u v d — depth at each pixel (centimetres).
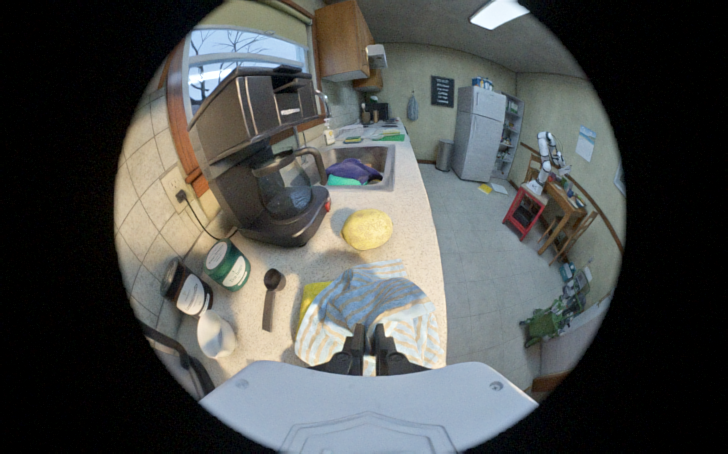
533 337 32.2
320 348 11.6
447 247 127.5
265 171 21.7
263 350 11.9
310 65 61.8
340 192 43.7
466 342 60.8
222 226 30.7
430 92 184.8
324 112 89.9
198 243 21.2
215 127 10.7
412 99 197.8
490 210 159.8
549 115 66.8
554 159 66.4
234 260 19.3
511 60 62.2
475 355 50.3
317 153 27.7
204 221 24.6
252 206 28.9
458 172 226.1
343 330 12.1
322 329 13.7
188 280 11.1
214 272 14.7
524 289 73.3
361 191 42.8
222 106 8.8
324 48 56.2
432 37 94.2
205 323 9.0
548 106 60.2
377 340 7.3
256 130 13.0
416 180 46.2
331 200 40.9
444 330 14.8
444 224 150.4
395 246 27.6
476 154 183.8
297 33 34.3
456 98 179.3
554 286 55.7
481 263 107.5
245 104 9.9
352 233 23.6
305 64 58.5
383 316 9.2
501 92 126.2
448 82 162.1
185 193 17.3
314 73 66.5
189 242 18.6
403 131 116.2
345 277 21.9
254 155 27.5
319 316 14.8
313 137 84.9
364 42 64.0
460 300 87.3
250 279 22.1
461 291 92.7
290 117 18.7
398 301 10.0
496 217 148.7
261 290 20.6
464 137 186.7
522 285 77.0
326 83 83.9
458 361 51.3
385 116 189.7
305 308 15.7
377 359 6.0
